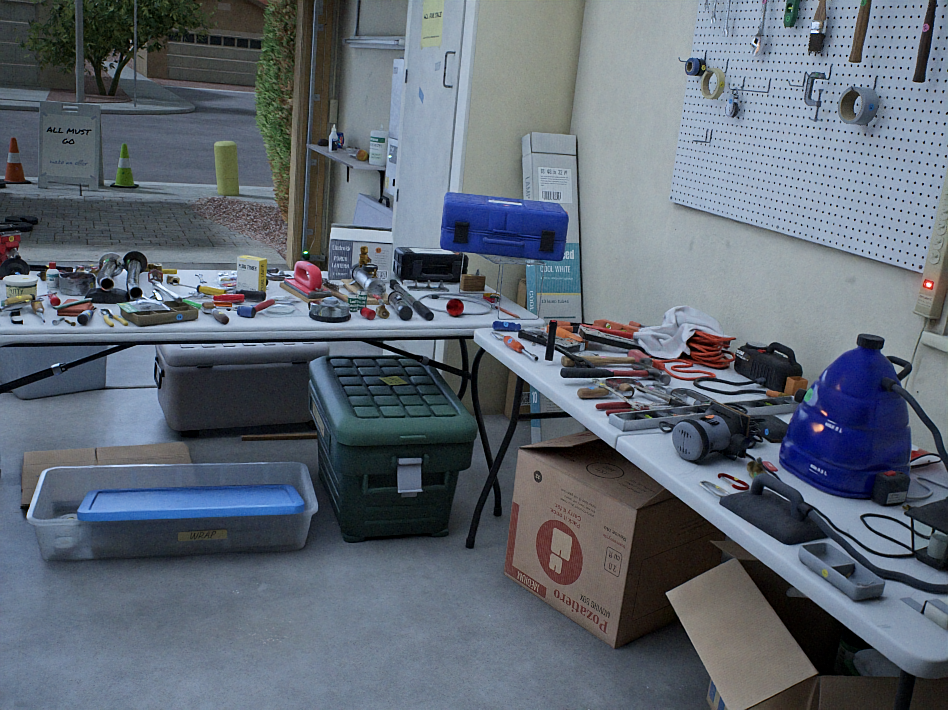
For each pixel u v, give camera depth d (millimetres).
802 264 2820
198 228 8215
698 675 2581
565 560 2776
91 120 9591
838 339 2692
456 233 3145
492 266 4181
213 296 2987
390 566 2988
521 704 2389
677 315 2963
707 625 2190
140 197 9532
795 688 1992
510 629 2711
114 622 2553
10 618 2521
